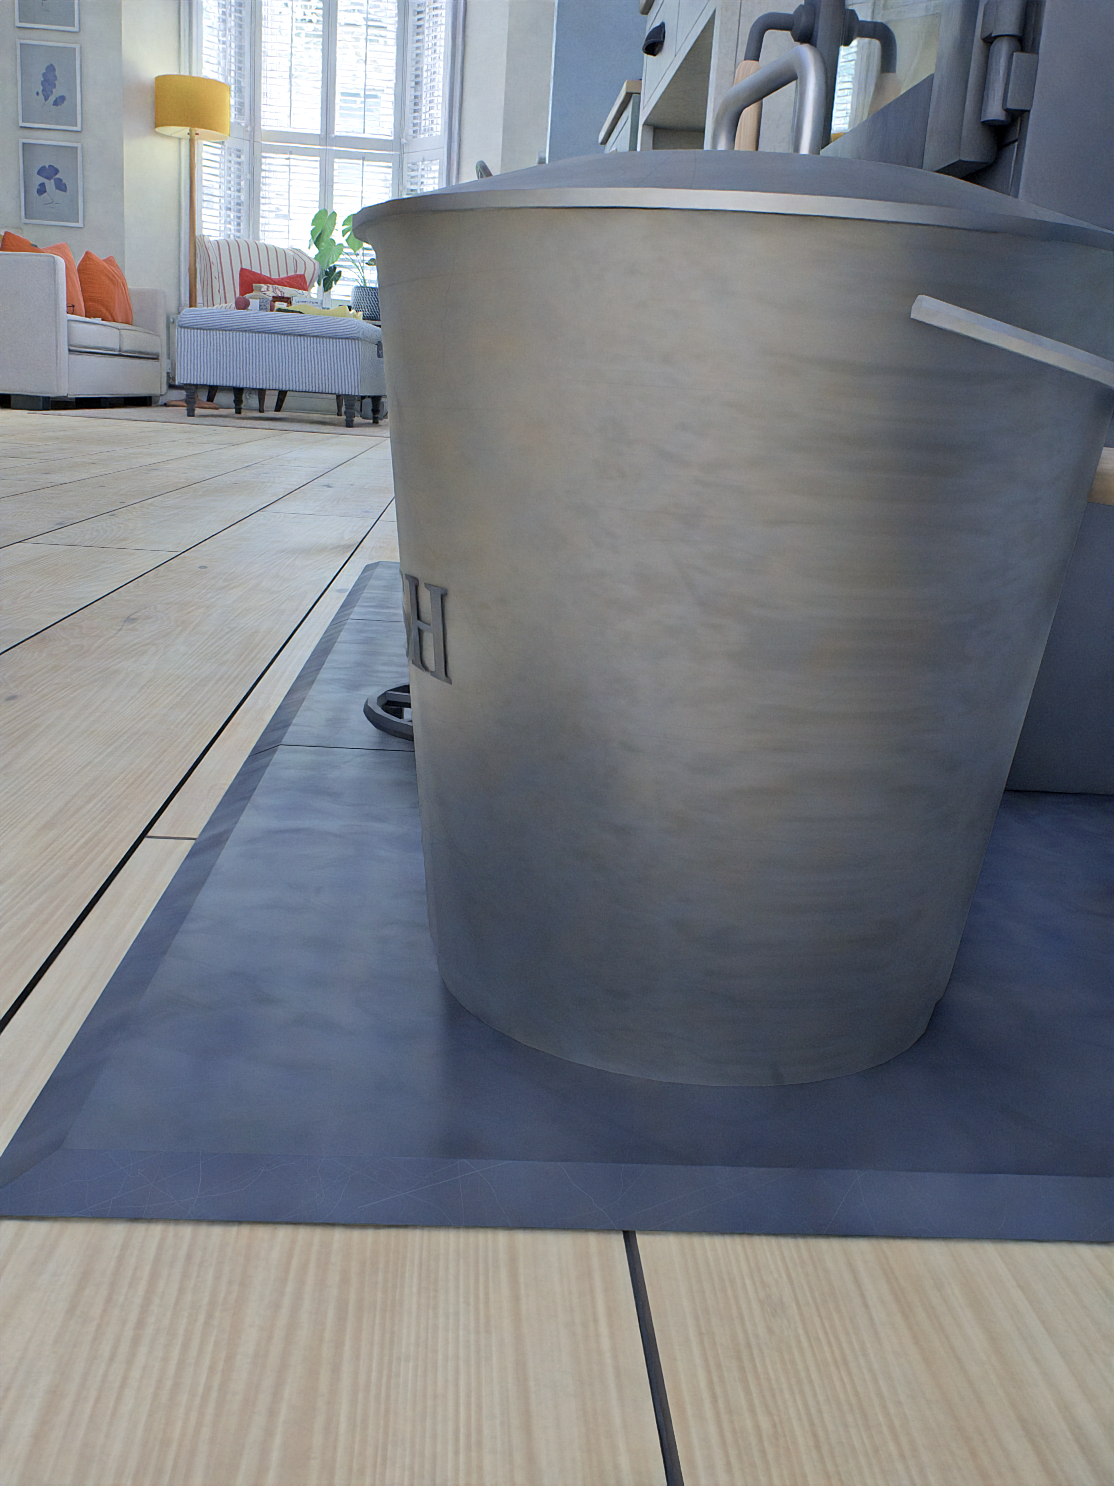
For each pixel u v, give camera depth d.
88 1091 0.381
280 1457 0.268
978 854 0.426
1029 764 0.756
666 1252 0.341
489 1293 0.321
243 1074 0.395
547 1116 0.384
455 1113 0.382
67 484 2.389
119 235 7.632
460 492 0.379
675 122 2.260
